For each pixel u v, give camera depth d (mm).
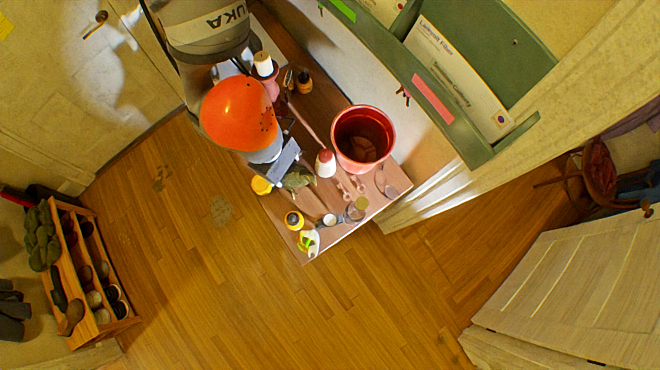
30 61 748
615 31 160
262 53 658
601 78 209
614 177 1124
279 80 958
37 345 777
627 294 561
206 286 1538
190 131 1780
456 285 1534
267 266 1573
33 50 725
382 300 1522
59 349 914
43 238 1024
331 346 1456
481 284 1530
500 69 364
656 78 133
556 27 242
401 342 1456
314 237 820
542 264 1303
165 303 1502
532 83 322
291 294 1534
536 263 1355
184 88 482
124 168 1719
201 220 1635
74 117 1206
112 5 892
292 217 755
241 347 1448
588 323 654
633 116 950
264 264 1575
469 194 631
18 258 962
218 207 1656
